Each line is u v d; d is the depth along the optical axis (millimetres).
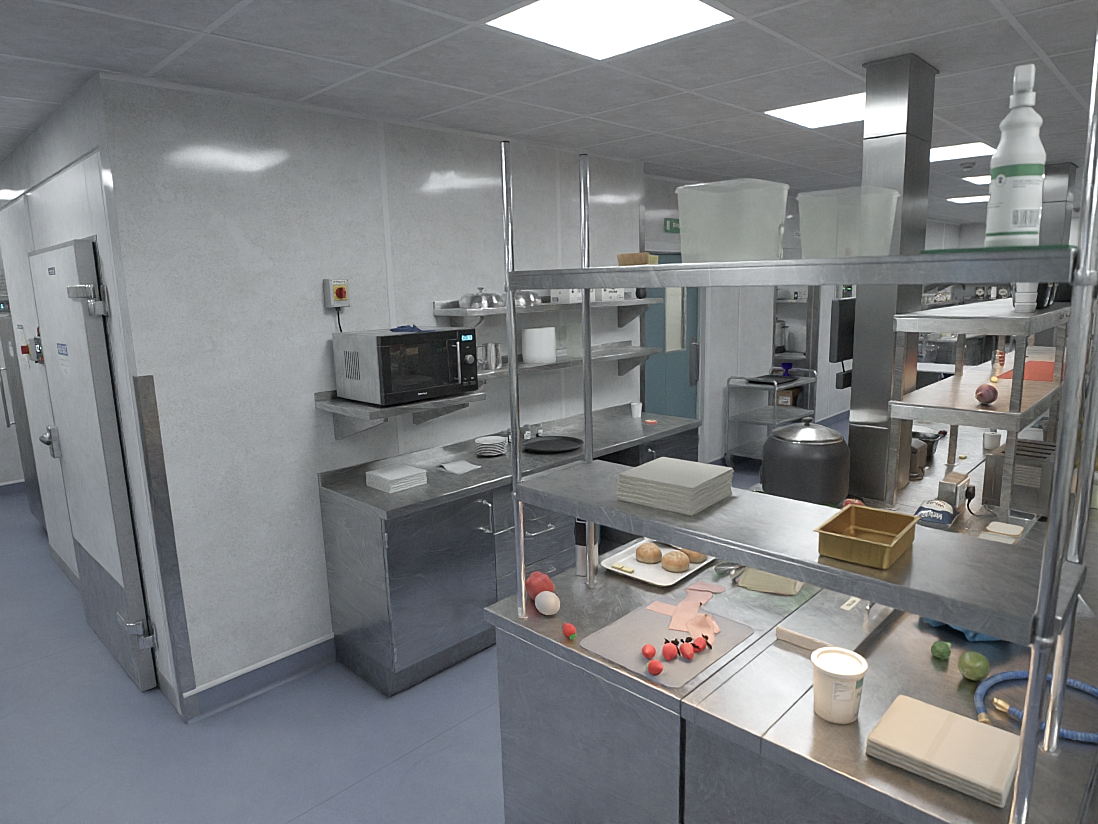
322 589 3338
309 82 2704
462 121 3442
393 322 3456
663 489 1588
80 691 3188
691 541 1464
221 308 2858
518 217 3974
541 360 3917
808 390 8020
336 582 3284
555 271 1618
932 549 1319
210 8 1954
